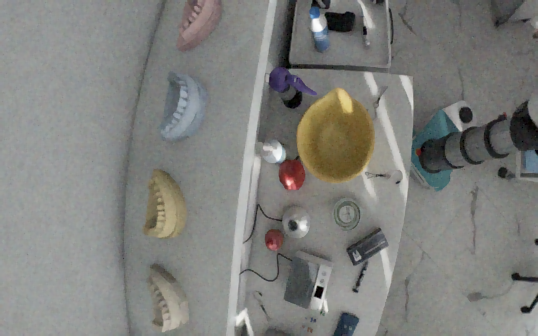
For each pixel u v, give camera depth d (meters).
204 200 0.195
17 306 0.101
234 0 0.210
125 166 0.257
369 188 0.558
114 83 0.225
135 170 0.249
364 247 0.518
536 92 0.221
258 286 0.654
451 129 0.984
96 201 0.213
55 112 0.154
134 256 0.239
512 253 0.858
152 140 0.238
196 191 0.200
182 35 0.205
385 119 0.558
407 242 1.204
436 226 1.135
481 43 1.065
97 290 0.204
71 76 0.166
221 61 0.205
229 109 0.194
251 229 0.661
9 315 0.090
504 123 0.384
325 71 0.640
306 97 0.656
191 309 0.192
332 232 0.585
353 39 0.681
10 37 0.094
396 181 0.530
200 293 0.189
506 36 0.967
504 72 0.981
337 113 0.572
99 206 0.218
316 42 0.663
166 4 0.270
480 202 1.018
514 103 0.941
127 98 0.249
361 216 0.538
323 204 0.604
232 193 0.184
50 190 0.153
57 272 0.153
